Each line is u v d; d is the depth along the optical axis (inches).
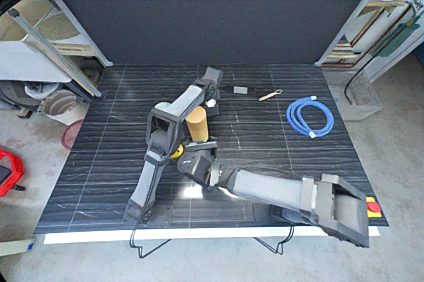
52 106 61.14
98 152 29.00
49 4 49.08
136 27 31.41
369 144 68.21
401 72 87.19
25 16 52.25
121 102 34.00
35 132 68.46
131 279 47.72
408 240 53.22
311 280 48.20
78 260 49.63
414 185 61.01
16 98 66.80
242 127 31.72
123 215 24.58
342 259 50.58
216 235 23.68
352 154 29.53
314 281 48.12
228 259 50.00
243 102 34.45
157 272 48.44
